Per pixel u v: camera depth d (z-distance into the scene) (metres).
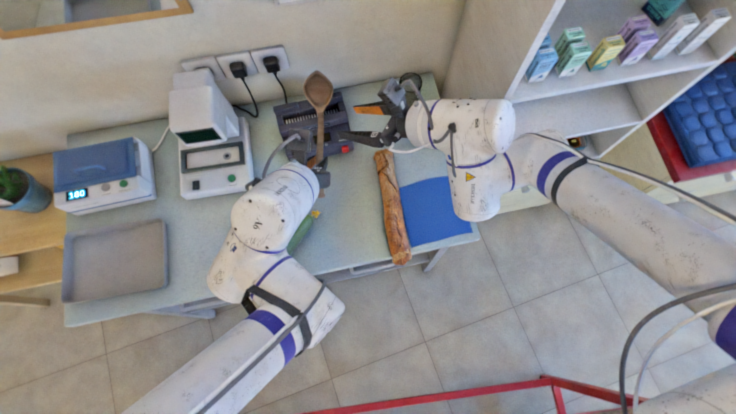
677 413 0.363
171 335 1.844
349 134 0.911
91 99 1.075
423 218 1.132
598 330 1.885
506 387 1.681
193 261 1.085
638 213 0.599
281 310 0.642
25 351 1.814
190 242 1.100
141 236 1.100
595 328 1.887
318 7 0.944
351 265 1.092
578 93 1.262
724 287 0.466
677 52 0.971
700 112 1.464
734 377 0.383
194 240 1.102
